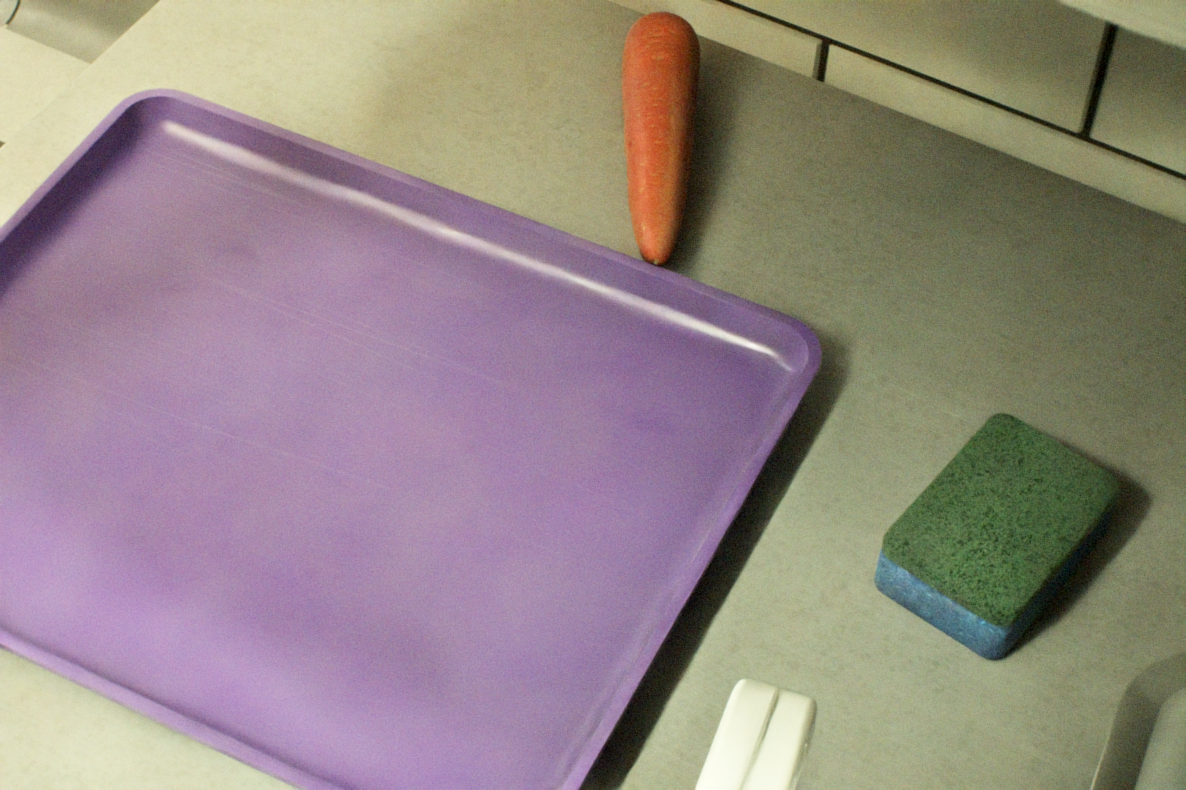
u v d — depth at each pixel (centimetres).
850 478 95.0
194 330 98.9
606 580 90.6
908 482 95.0
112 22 149.9
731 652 88.9
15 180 105.5
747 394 97.5
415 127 108.7
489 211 101.9
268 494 93.0
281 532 91.7
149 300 100.0
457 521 92.4
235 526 91.8
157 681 86.7
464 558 91.1
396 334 99.1
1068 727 87.0
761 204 105.9
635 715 86.8
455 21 114.1
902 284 102.8
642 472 94.4
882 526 93.4
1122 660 89.2
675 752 85.8
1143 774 79.4
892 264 103.6
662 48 107.1
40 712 86.0
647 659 86.0
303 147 104.5
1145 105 111.0
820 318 101.2
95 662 87.1
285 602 89.4
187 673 87.0
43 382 96.6
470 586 90.2
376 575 90.4
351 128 108.5
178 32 113.0
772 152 108.4
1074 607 90.9
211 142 106.5
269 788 84.1
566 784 82.2
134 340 98.4
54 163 106.3
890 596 90.6
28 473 93.3
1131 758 74.5
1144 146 112.8
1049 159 116.7
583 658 88.1
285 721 85.7
